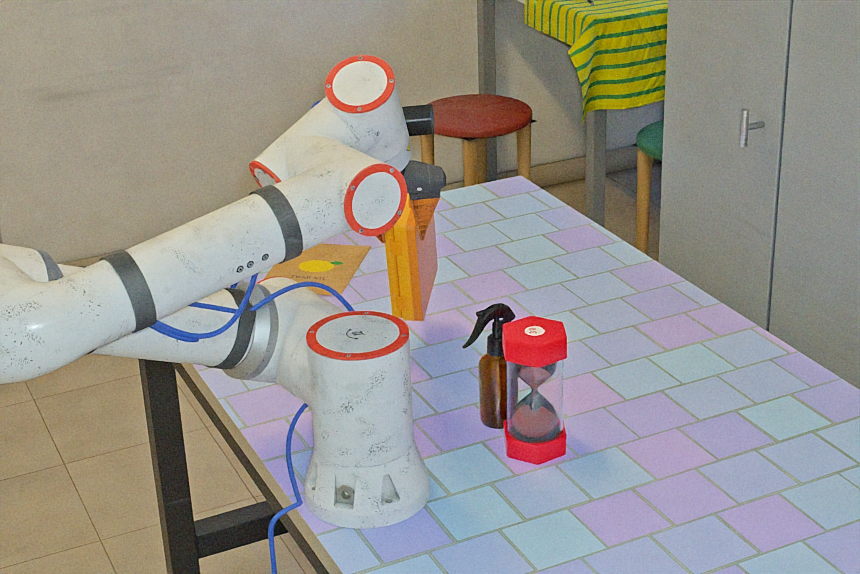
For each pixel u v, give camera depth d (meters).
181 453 2.485
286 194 1.486
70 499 3.092
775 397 1.888
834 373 2.086
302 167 1.562
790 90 2.040
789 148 2.070
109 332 1.389
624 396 1.903
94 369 3.623
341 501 1.657
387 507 1.645
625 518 1.651
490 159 4.414
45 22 3.775
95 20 3.830
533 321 1.749
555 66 4.509
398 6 4.199
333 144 1.569
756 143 2.138
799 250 2.099
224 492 3.096
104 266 1.398
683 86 2.279
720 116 2.206
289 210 1.474
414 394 1.927
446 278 2.255
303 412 1.893
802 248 2.092
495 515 1.665
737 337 2.044
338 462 1.638
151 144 4.028
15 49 3.768
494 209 2.506
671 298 2.165
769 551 1.585
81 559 2.893
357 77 1.624
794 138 2.055
